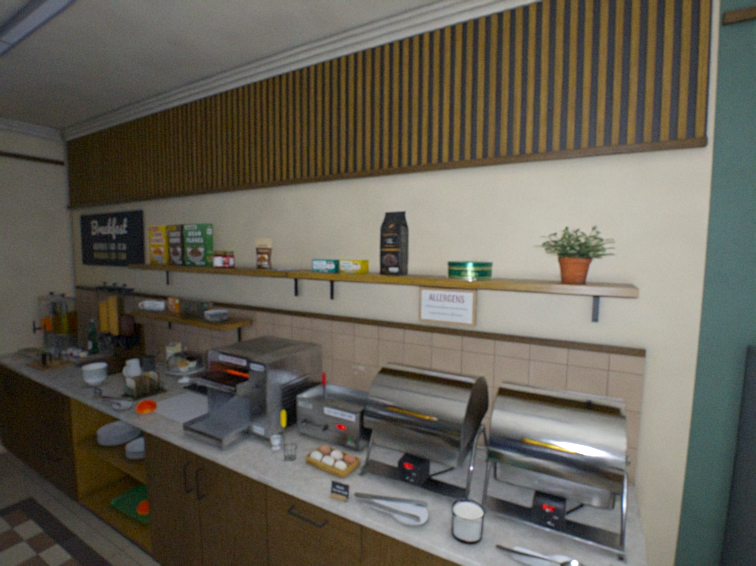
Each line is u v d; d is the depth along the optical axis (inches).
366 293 80.05
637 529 48.43
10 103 110.01
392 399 58.34
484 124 65.40
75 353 121.42
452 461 54.63
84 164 133.06
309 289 87.49
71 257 143.41
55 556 84.86
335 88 79.06
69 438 96.59
